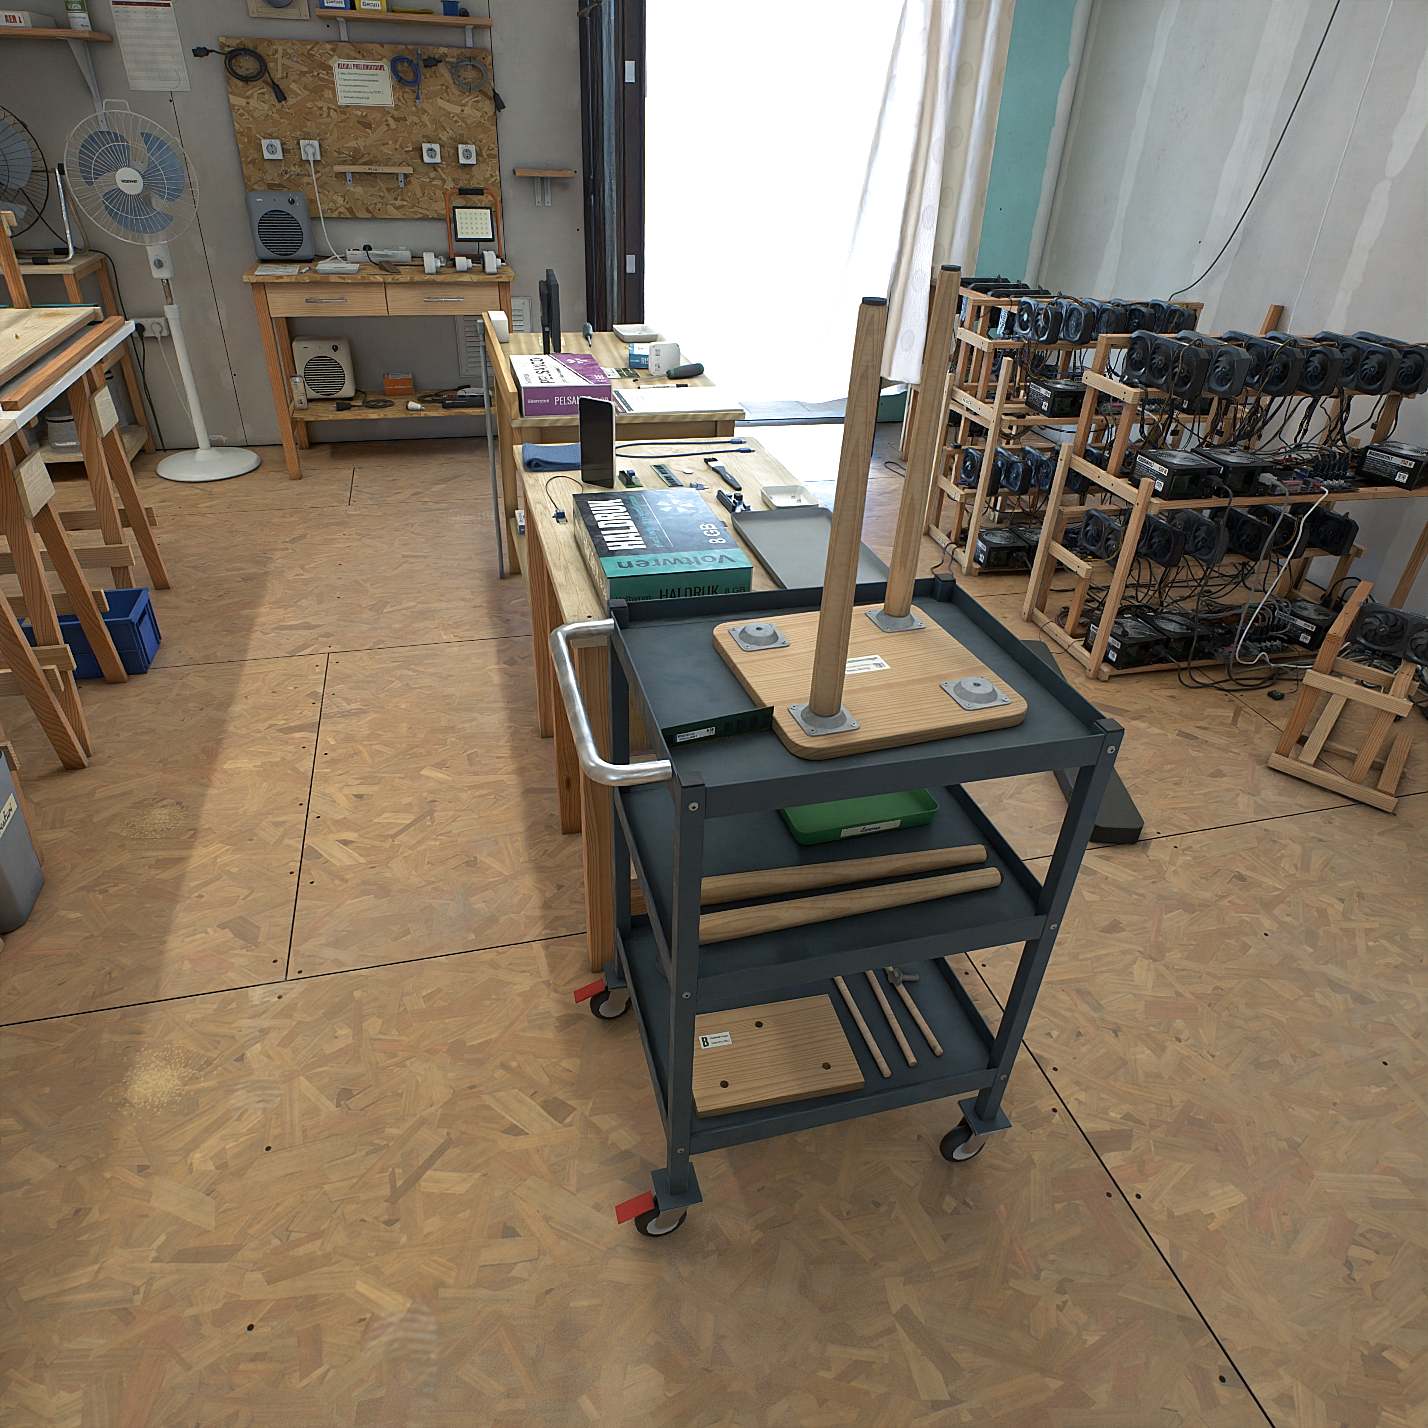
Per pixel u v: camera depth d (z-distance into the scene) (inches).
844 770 37.64
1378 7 115.60
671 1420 45.49
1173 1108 61.37
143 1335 47.48
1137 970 71.42
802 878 47.98
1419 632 92.04
